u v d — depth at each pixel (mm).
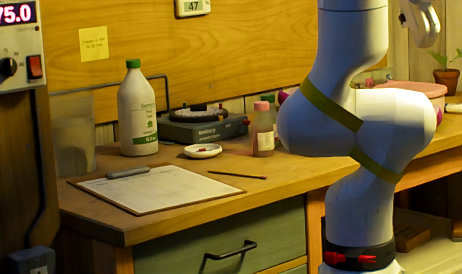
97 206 1828
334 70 1539
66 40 2254
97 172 2083
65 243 1852
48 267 1730
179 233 1813
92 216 1766
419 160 2280
